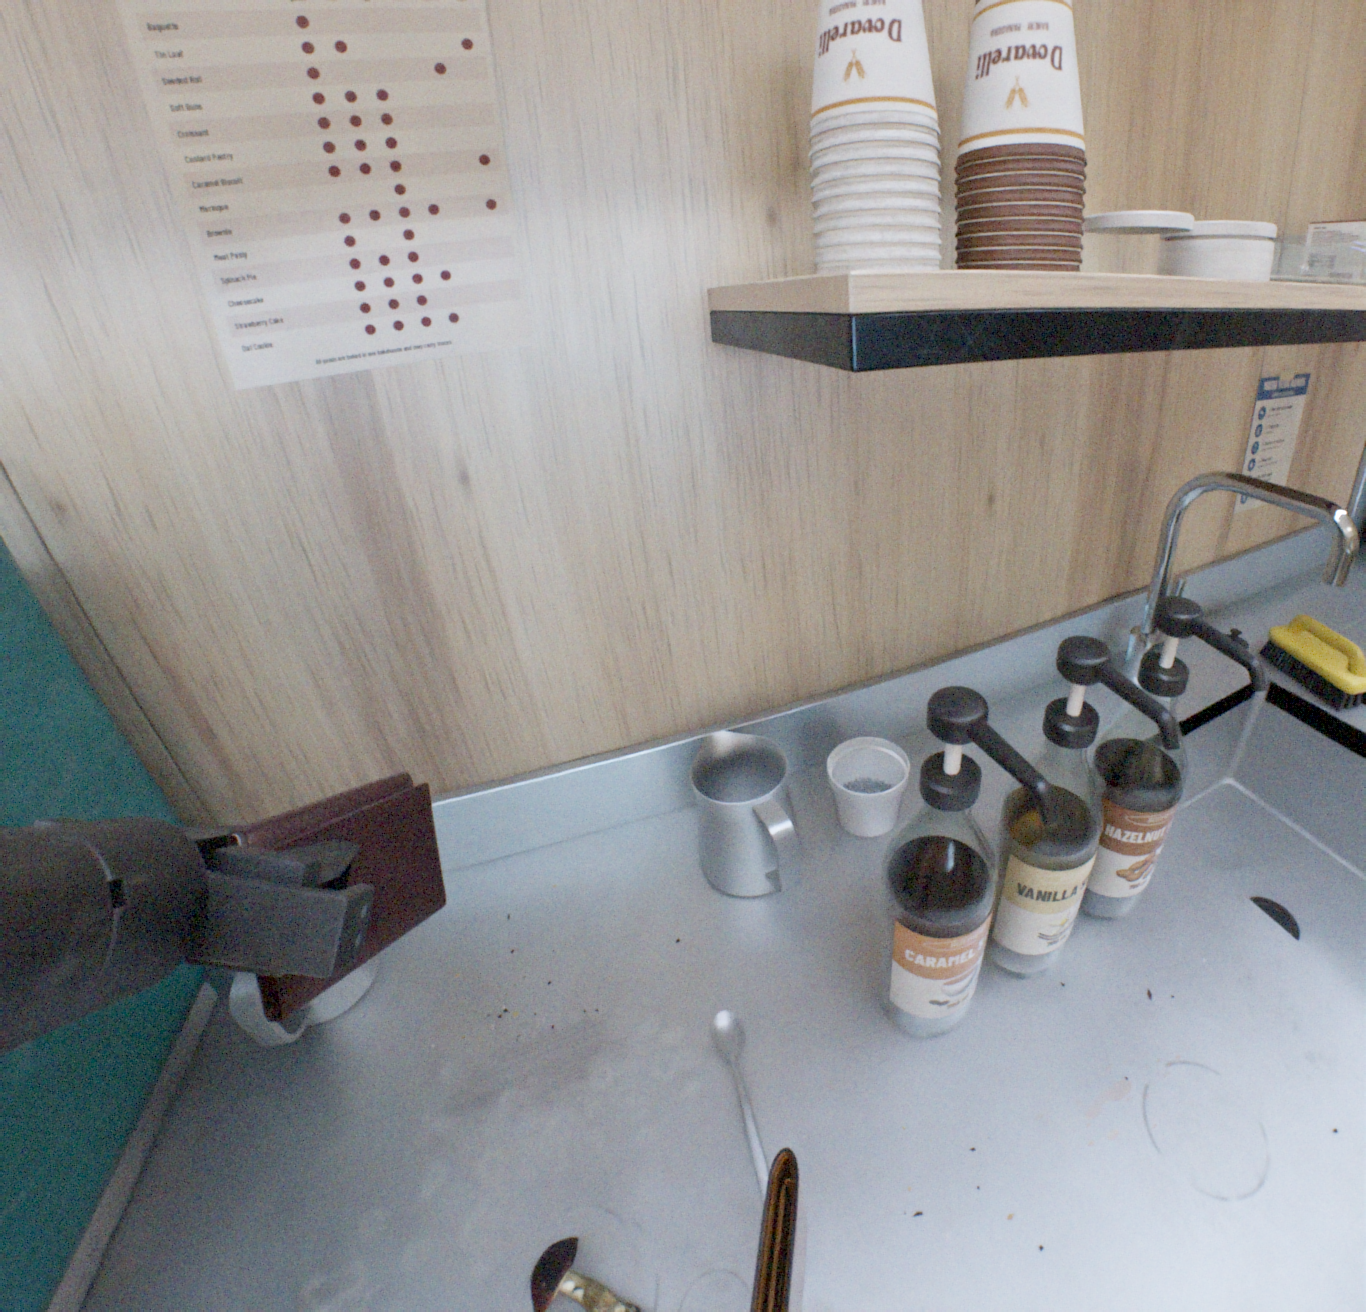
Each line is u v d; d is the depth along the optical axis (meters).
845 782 0.603
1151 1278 0.253
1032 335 0.280
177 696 0.397
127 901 0.134
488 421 0.426
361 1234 0.280
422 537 0.435
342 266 0.350
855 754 0.599
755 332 0.361
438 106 0.339
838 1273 0.268
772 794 0.475
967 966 0.346
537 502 0.461
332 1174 0.305
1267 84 0.587
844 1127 0.334
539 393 0.433
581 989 0.425
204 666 0.398
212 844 0.212
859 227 0.321
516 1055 0.378
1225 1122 0.312
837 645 0.625
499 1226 0.287
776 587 0.572
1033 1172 0.303
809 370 0.509
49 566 0.336
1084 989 0.402
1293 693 0.692
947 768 0.314
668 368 0.464
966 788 0.304
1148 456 0.714
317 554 0.407
